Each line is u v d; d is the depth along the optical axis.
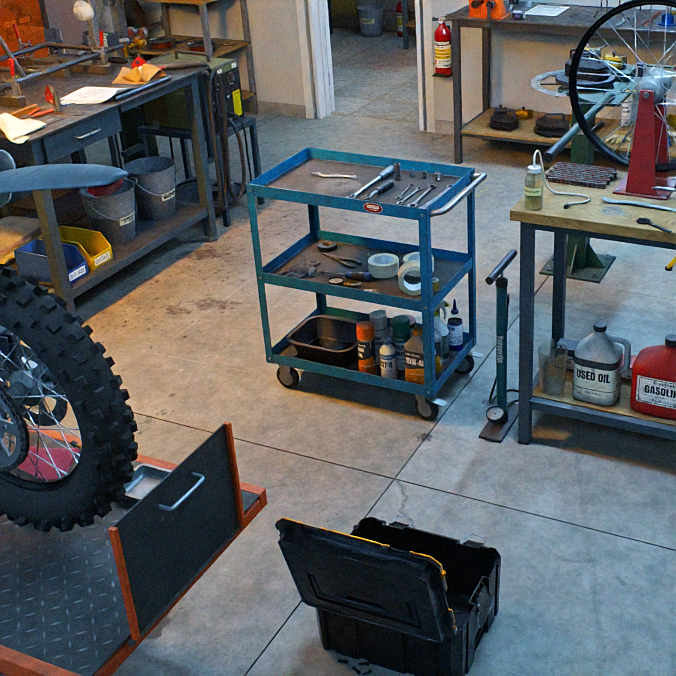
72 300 4.399
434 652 2.611
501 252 5.096
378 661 2.717
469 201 3.760
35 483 2.399
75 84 4.718
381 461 3.549
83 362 2.115
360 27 9.516
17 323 2.101
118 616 2.222
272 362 3.920
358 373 3.768
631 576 3.008
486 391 3.939
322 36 7.020
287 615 2.901
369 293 3.589
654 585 2.972
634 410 3.446
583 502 3.321
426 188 3.634
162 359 4.223
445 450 3.598
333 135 6.867
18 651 2.139
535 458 3.542
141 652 2.790
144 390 4.008
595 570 3.034
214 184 5.631
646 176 3.244
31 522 2.399
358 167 3.851
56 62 4.952
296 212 5.643
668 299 4.594
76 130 4.243
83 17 5.543
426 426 3.735
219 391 3.987
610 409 3.464
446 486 3.414
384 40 9.390
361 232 5.368
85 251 4.524
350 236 4.045
